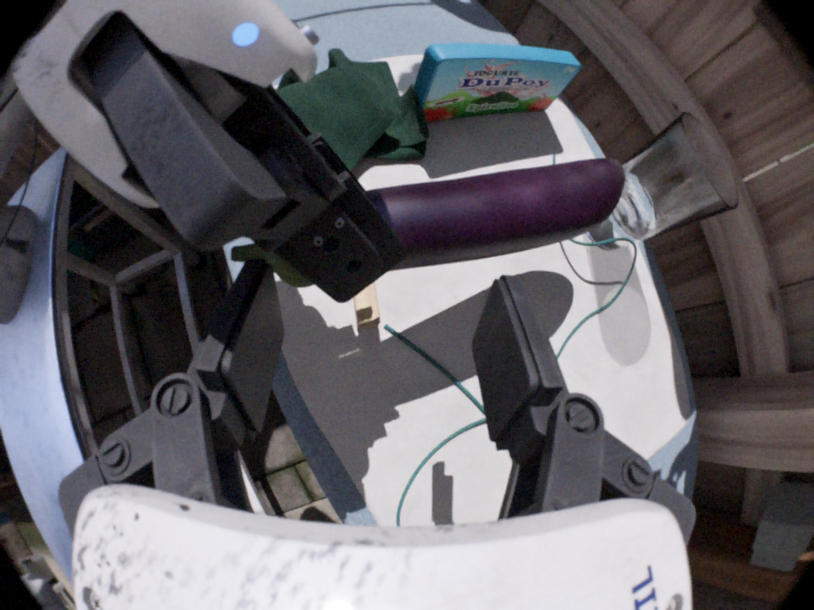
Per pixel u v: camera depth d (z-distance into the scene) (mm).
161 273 989
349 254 100
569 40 356
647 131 335
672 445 263
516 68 204
